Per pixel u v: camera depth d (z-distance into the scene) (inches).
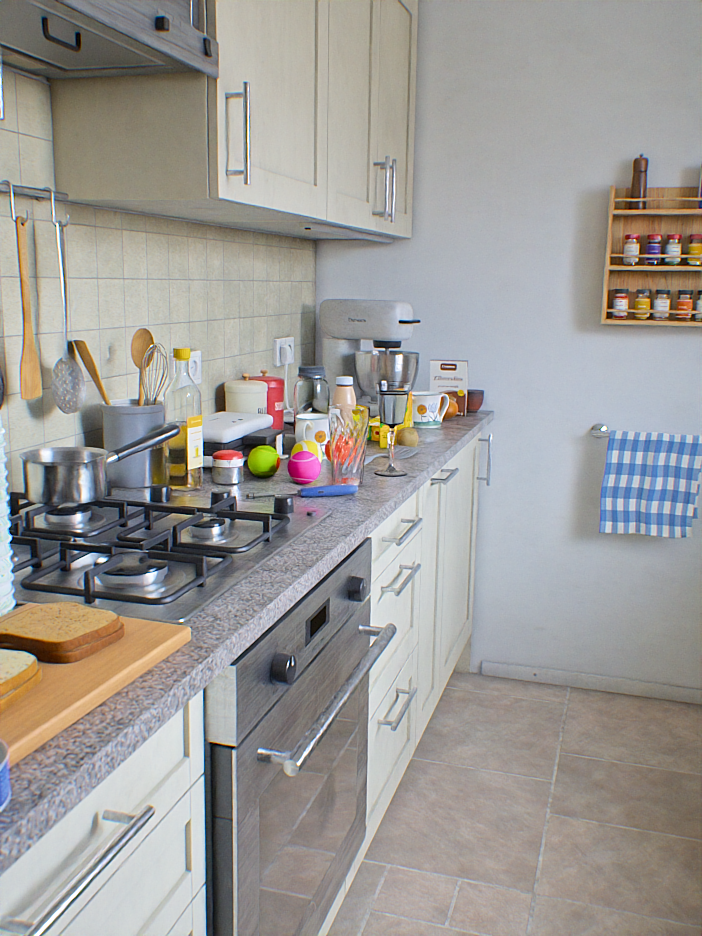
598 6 107.46
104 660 37.67
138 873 38.53
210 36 61.92
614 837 89.44
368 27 95.14
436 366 112.43
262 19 69.52
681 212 105.74
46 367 67.58
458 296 117.97
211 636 42.26
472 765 102.21
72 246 69.62
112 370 76.18
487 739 108.09
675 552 116.03
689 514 111.62
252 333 103.54
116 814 35.25
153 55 57.94
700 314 108.12
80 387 67.90
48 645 37.17
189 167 63.93
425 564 91.53
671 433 113.60
